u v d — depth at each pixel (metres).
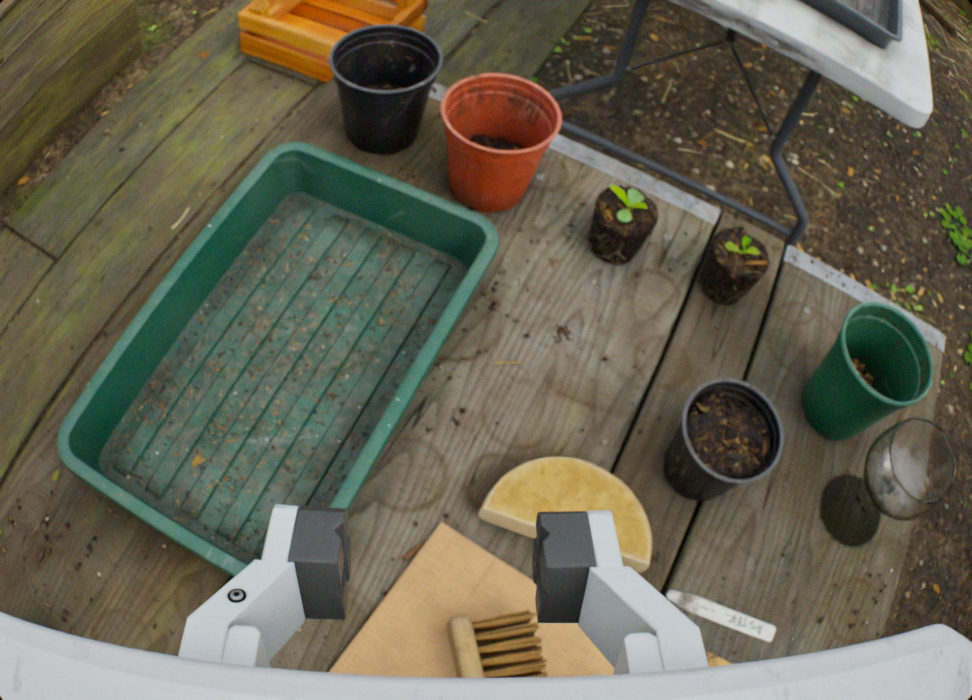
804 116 2.152
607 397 0.703
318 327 0.700
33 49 1.500
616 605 0.138
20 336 1.514
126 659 0.108
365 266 0.740
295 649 0.565
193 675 0.108
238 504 0.612
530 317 0.734
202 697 0.104
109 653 0.108
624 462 0.674
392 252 0.751
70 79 1.735
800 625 0.614
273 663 0.557
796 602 0.624
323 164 0.735
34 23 1.434
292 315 0.705
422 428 0.669
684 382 0.719
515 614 0.566
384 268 0.738
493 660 0.547
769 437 0.623
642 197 0.744
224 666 0.111
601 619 0.144
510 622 0.565
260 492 0.620
